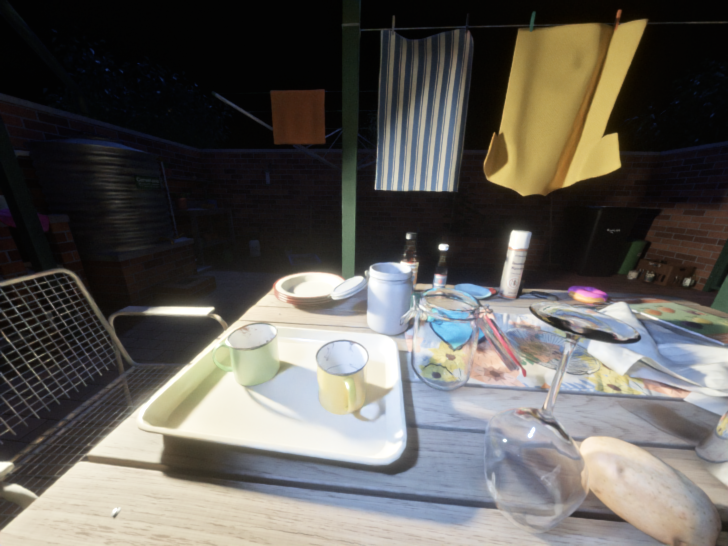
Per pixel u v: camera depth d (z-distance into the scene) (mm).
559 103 1080
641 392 409
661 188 3455
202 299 2454
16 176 1420
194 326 1945
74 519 235
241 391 393
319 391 364
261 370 401
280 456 299
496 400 389
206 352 449
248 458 296
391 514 245
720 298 1304
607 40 1005
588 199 3756
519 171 1179
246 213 4289
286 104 1670
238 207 4268
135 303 2200
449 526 237
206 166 4096
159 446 307
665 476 221
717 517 202
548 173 1188
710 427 346
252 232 4169
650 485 219
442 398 392
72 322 1726
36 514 238
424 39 1079
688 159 3159
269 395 386
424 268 3720
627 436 331
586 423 351
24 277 689
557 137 1124
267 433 324
